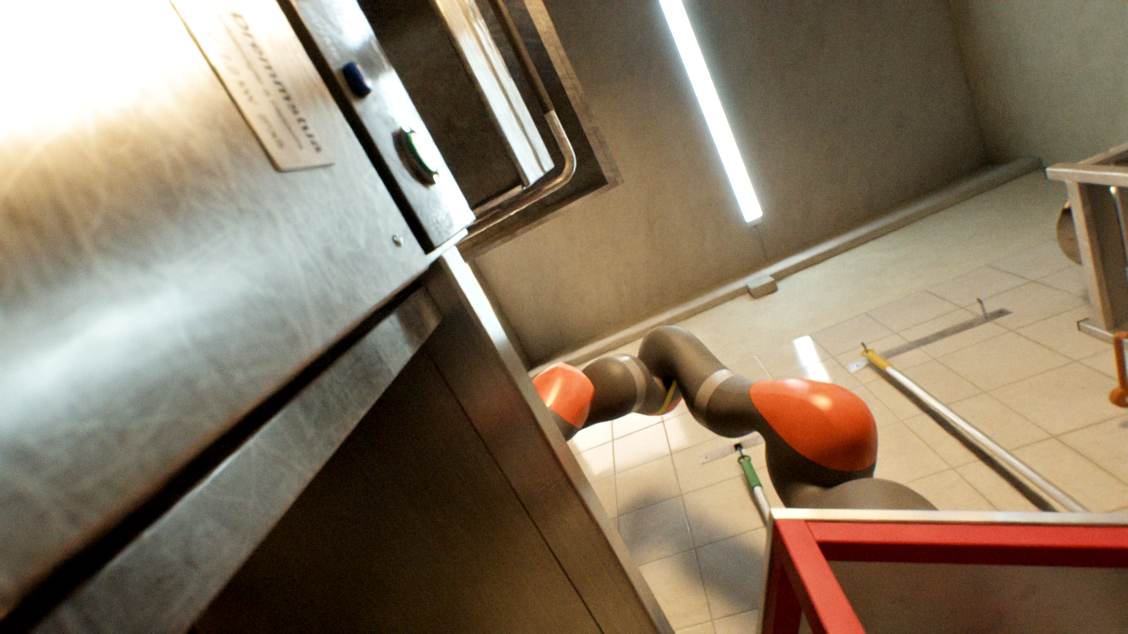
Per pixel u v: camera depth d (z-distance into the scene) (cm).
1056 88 195.0
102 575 16.8
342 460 60.8
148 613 17.6
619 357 108.7
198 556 19.8
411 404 57.1
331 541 65.4
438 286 49.0
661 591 119.7
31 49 14.1
